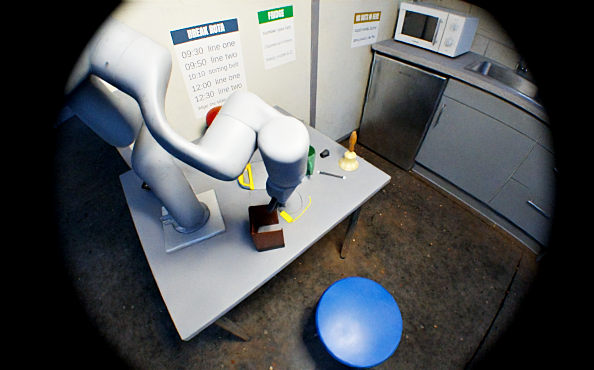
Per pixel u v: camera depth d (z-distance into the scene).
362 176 0.866
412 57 1.357
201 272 0.616
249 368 1.002
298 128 0.305
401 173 1.902
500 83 1.107
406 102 1.556
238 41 0.979
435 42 1.336
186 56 0.873
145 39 0.258
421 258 1.382
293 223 0.725
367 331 0.734
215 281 0.599
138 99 0.266
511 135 1.153
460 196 1.682
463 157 1.460
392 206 1.666
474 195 1.520
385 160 2.016
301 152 0.302
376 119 1.838
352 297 0.815
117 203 1.703
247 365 1.011
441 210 1.632
